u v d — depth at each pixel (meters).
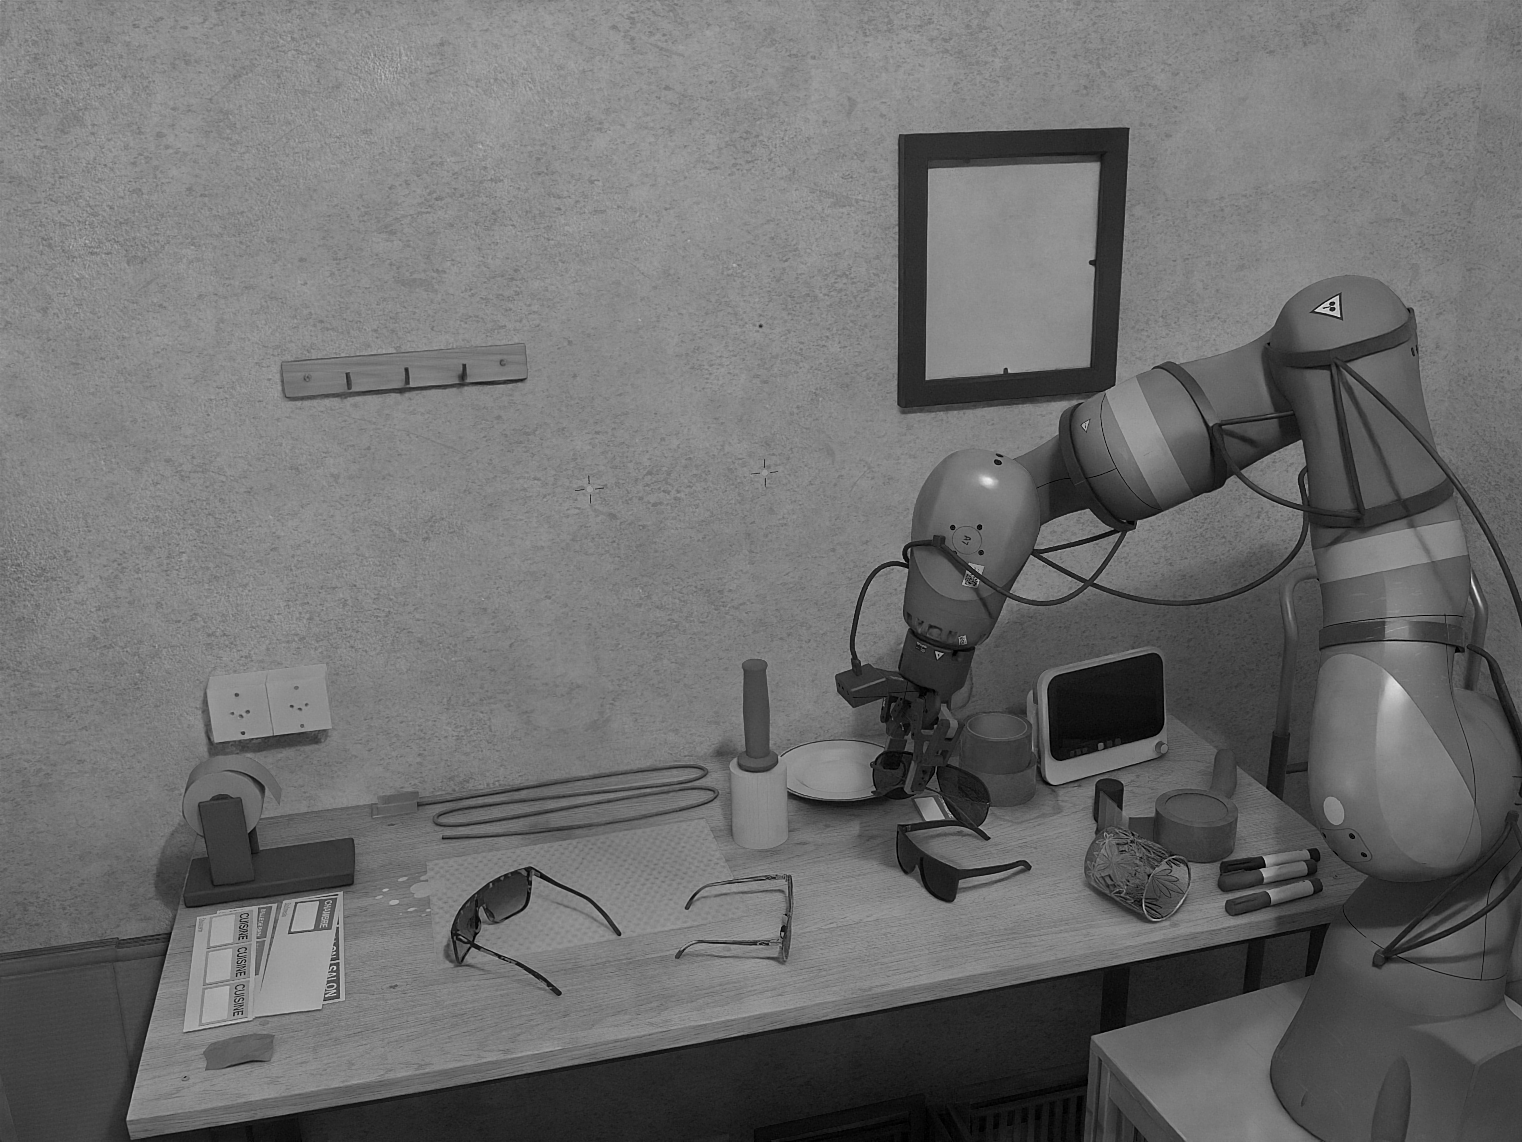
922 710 1.505
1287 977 2.448
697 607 1.958
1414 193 2.036
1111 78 1.870
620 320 1.810
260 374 1.720
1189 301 1.999
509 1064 1.398
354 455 1.779
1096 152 1.865
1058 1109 2.218
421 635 1.873
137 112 1.597
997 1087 2.168
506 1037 1.425
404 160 1.686
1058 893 1.650
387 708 1.892
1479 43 1.987
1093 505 1.406
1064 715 1.883
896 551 2.006
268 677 1.812
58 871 1.848
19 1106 1.853
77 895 1.865
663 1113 2.208
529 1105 2.142
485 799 1.918
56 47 1.556
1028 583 2.075
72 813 1.829
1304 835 1.755
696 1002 1.472
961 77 1.821
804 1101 2.268
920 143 1.801
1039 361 1.970
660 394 1.852
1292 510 2.151
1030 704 1.920
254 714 1.802
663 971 1.527
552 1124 2.163
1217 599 1.355
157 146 1.614
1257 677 2.231
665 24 1.711
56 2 1.542
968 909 1.625
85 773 1.817
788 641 2.008
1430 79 1.986
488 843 1.803
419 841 1.812
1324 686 1.303
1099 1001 2.357
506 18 1.665
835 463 1.942
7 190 1.588
